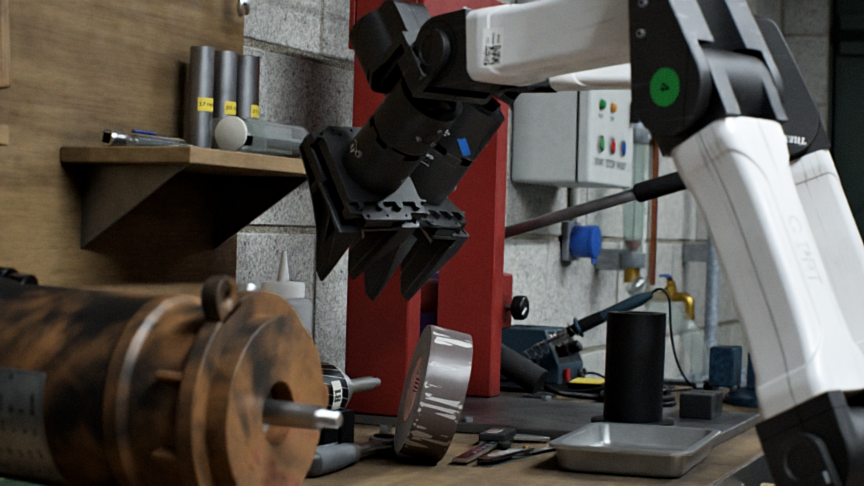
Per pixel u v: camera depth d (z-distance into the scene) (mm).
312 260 1988
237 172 1604
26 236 1425
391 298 1765
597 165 2608
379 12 1286
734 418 1831
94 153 1450
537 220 2030
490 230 2001
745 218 981
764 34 1329
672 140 1018
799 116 1324
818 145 1332
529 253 2733
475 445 1629
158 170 1466
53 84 1454
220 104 1663
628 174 2780
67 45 1471
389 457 1522
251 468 913
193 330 918
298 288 1433
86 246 1512
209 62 1627
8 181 1398
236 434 895
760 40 1051
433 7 1773
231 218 1722
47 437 935
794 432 936
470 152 1416
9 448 953
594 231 2880
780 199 982
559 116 2589
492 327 2000
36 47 1427
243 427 902
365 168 1292
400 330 1760
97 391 915
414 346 1775
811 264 971
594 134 2589
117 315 943
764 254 969
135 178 1476
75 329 942
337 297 2056
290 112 1924
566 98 2584
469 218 2013
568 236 2881
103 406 910
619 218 3230
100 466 928
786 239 969
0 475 992
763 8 4553
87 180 1500
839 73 4777
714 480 1422
